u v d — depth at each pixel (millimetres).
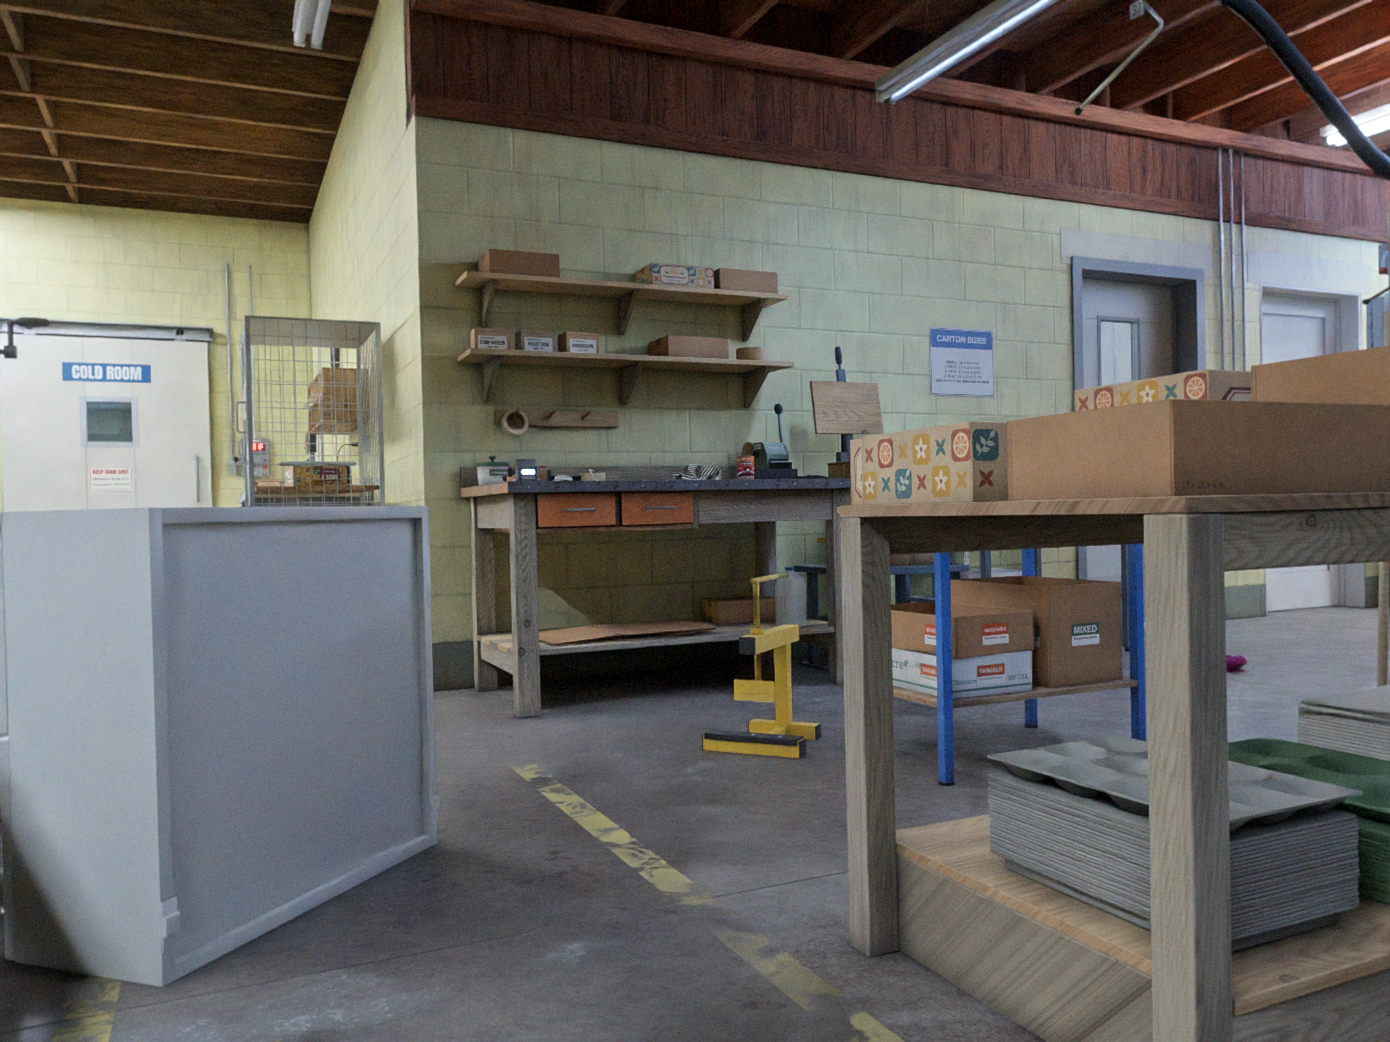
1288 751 1820
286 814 1982
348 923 1939
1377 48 5709
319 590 2078
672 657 4967
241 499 6585
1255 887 1294
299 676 2021
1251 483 1247
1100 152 6154
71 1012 1610
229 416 8927
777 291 4947
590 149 4798
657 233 4935
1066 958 1413
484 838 2433
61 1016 1597
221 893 1831
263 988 1677
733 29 4936
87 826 1739
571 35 4740
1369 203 7158
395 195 4969
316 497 5831
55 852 1764
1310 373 1549
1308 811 1368
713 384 5055
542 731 3624
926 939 1694
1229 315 6513
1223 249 6491
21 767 1787
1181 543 1153
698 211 5022
